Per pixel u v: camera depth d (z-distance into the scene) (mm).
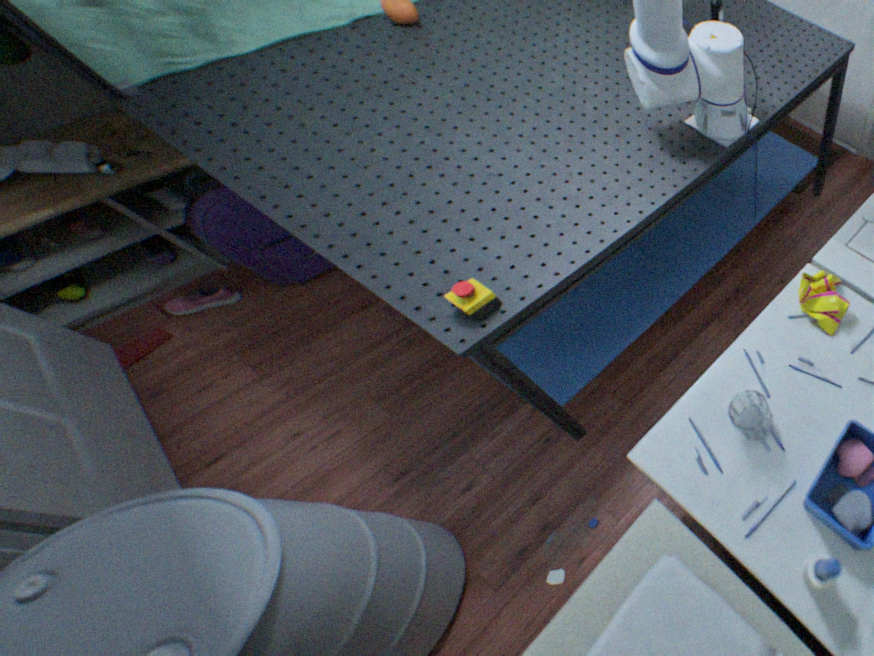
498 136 1493
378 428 1820
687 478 937
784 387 1061
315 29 1649
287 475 1723
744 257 2416
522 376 1334
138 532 1004
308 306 2060
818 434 1008
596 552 1648
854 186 2794
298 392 1872
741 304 2251
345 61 1594
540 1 1913
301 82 1521
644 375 2005
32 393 1510
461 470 1759
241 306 2038
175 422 1792
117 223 1909
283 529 1061
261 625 973
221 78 1493
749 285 2319
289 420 1817
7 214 1653
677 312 2193
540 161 1455
